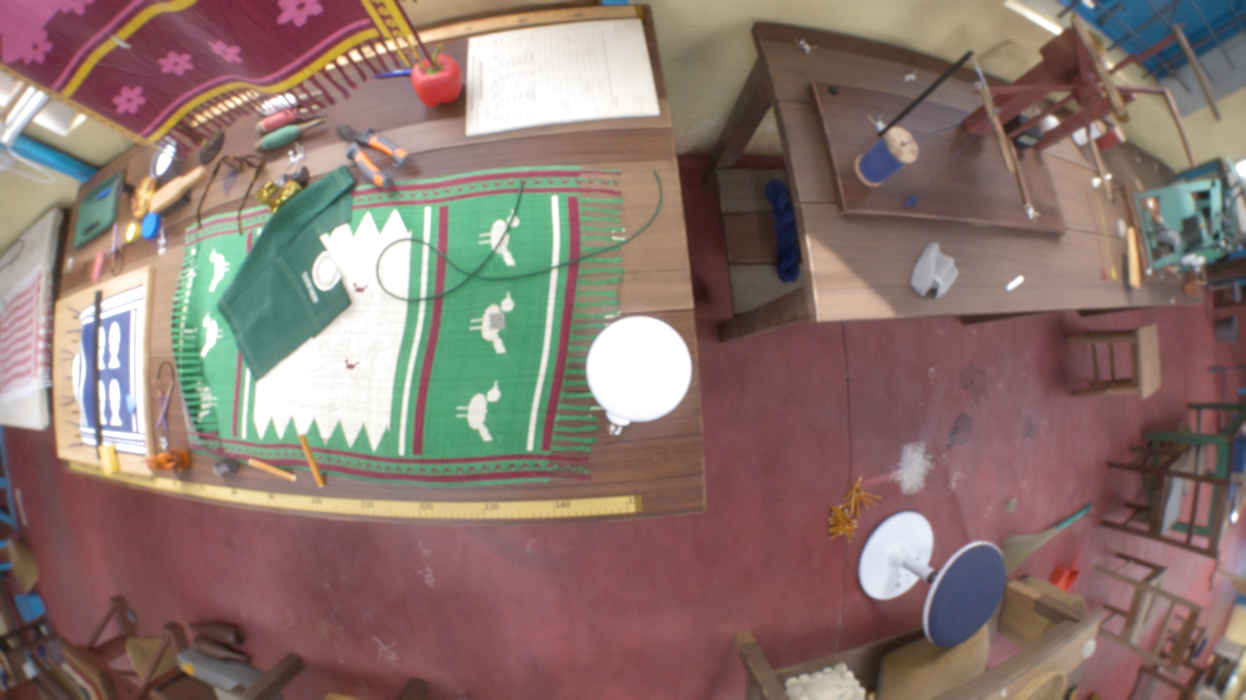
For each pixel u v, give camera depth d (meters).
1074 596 0.972
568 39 0.610
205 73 0.308
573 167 0.602
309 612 1.324
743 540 1.350
